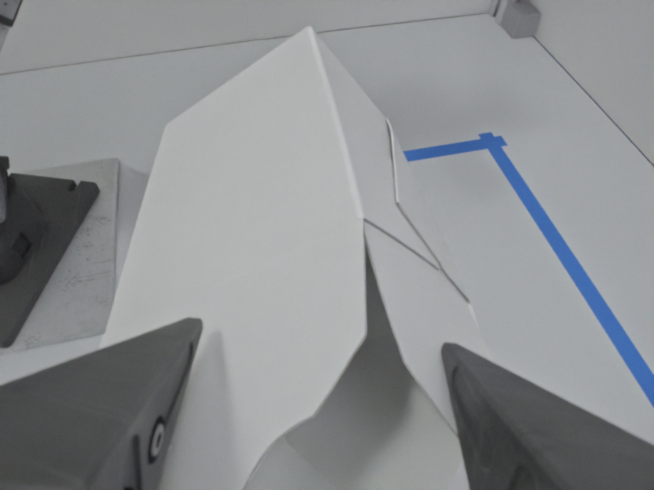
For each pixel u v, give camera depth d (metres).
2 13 0.238
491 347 0.383
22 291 0.388
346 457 0.193
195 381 0.113
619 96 0.544
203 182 0.162
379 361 0.197
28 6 0.546
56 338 0.373
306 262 0.113
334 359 0.092
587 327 0.395
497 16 0.689
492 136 0.540
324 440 0.201
